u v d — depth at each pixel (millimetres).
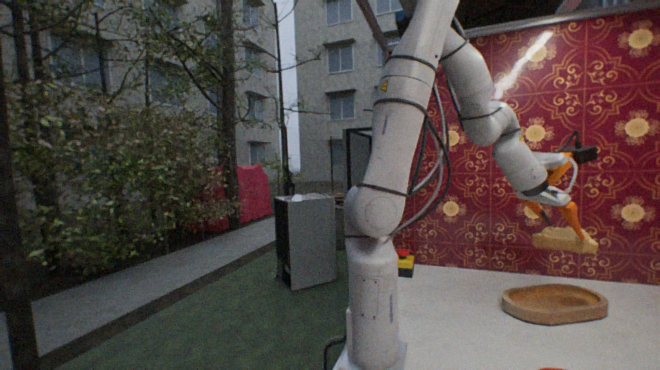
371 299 493
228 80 5093
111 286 2939
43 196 3050
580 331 608
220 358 1784
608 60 798
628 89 788
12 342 1656
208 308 2421
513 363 522
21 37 2983
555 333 605
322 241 2790
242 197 5833
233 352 1838
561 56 836
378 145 471
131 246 3224
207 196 5179
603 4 1798
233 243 4426
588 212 844
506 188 915
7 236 1608
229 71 5085
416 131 478
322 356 1772
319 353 1801
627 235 816
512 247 923
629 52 781
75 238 2584
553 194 621
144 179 3117
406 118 464
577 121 835
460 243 979
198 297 2632
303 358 1760
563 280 859
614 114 804
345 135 2582
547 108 859
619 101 797
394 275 504
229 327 2126
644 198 796
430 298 779
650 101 774
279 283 2884
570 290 748
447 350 565
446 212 986
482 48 906
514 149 611
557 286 756
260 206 6395
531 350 555
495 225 936
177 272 3277
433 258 1015
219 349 1873
